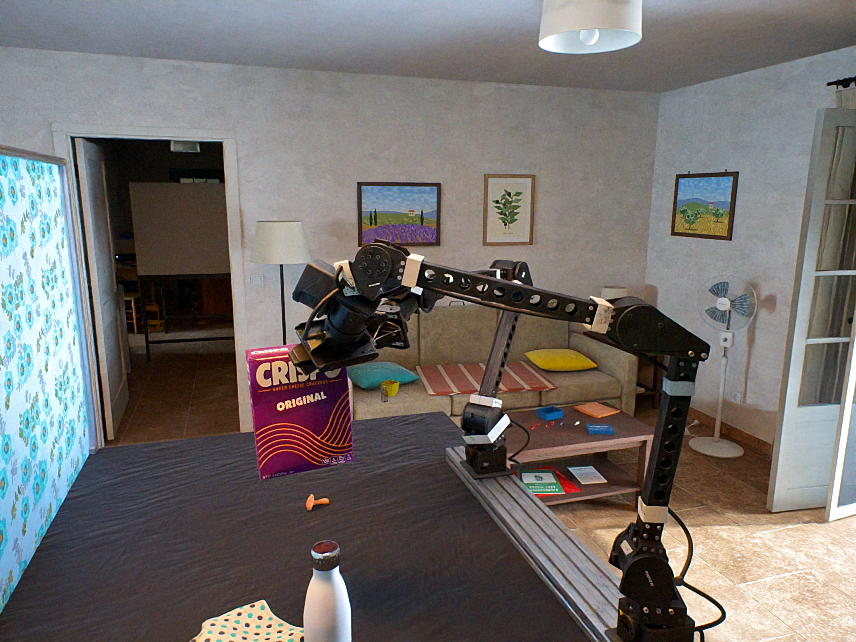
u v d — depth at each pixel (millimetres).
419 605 1175
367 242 4400
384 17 2866
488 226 4665
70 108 3702
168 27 3083
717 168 4383
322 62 3842
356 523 1464
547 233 4844
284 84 4040
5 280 1266
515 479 1607
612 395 4233
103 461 1801
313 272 898
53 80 3650
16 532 1250
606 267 5072
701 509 3366
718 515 3306
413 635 1096
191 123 3915
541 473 3452
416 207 4462
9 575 1205
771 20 2916
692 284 4681
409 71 4096
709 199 4454
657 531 955
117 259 8381
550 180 4764
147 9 2790
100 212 4362
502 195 4651
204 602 1183
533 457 3061
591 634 1080
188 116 3903
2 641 1085
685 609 948
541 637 1093
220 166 10311
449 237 4598
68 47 3542
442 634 1098
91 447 1856
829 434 3315
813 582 2747
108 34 3238
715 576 2778
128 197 9979
